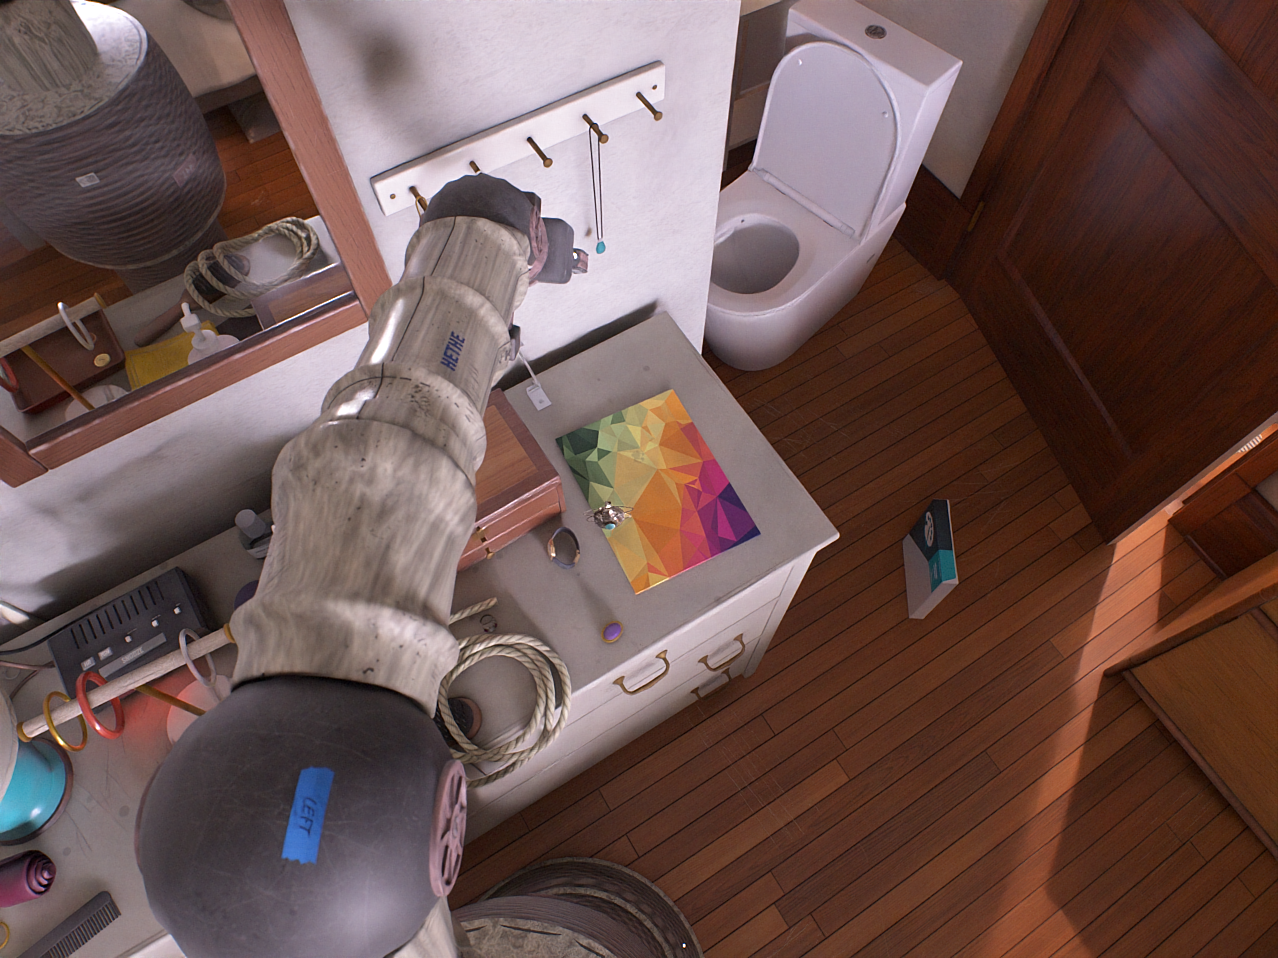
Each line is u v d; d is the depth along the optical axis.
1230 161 1.500
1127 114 1.718
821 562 2.131
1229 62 1.446
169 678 1.129
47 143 0.696
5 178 0.698
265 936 0.251
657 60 1.012
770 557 1.215
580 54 0.944
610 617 1.173
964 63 2.082
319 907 0.254
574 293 1.292
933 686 1.990
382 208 0.948
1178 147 1.603
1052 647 2.033
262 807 0.255
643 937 1.553
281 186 0.855
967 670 2.007
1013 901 1.781
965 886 1.795
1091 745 1.929
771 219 2.120
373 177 0.921
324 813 0.258
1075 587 2.103
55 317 0.828
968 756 1.918
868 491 2.220
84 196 0.749
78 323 0.848
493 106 0.937
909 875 1.805
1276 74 1.381
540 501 1.169
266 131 0.798
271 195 0.857
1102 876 1.803
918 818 1.857
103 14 0.644
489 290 0.484
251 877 0.250
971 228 2.333
